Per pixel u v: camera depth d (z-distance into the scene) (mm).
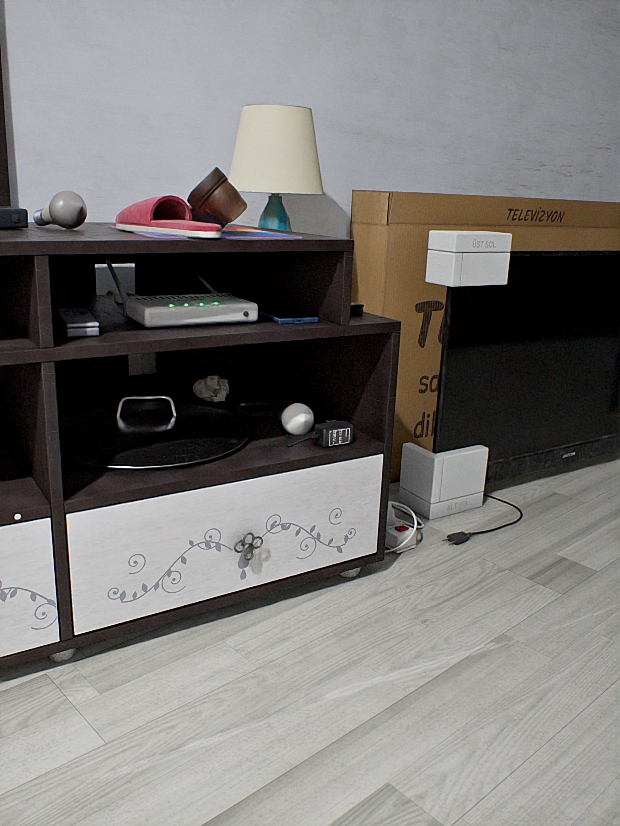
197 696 1068
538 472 2002
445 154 1916
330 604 1323
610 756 978
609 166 2271
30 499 1042
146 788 898
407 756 968
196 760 946
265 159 1386
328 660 1163
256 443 1310
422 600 1347
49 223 1185
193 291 1544
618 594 1391
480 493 1750
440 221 1746
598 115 2186
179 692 1074
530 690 1108
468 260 1535
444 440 1682
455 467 1679
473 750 982
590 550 1564
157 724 1008
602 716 1056
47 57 1358
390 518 1557
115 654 1155
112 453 1178
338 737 998
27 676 1093
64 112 1399
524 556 1528
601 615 1318
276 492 1234
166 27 1458
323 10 1628
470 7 1837
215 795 892
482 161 1989
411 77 1798
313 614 1289
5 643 1045
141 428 1244
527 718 1047
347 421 1432
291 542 1280
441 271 1549
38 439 1049
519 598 1366
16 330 1078
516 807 890
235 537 1213
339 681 1114
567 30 2032
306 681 1111
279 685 1099
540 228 1935
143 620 1160
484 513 1729
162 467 1180
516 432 1811
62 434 1253
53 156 1410
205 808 872
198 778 917
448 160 1926
